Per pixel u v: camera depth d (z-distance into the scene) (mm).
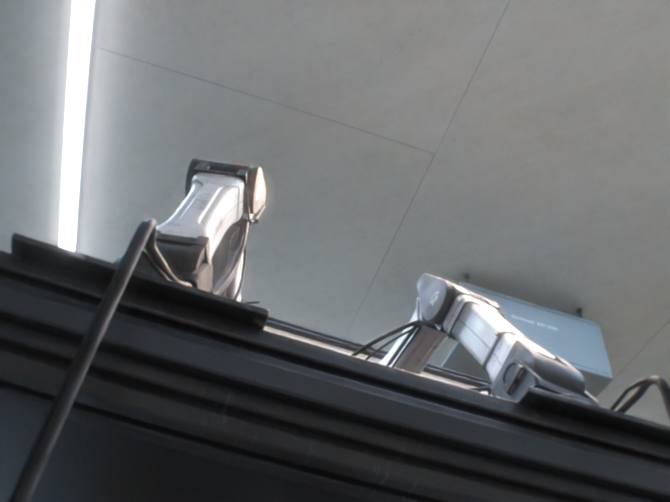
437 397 525
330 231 2587
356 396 482
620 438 550
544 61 2054
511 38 2017
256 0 2021
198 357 464
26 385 430
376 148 2325
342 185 2441
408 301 2789
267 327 1849
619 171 2280
